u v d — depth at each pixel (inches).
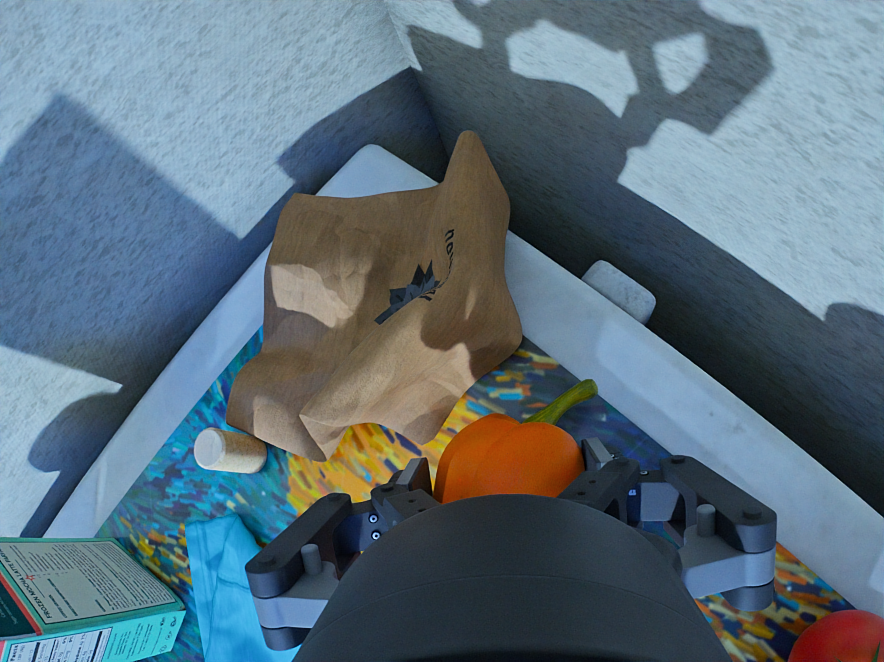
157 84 9.60
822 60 5.41
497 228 10.76
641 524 6.11
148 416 13.00
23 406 11.42
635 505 6.01
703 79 7.45
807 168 7.17
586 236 16.50
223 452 9.92
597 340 10.58
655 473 6.19
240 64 10.85
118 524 12.04
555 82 10.68
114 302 12.21
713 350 15.89
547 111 11.96
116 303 12.28
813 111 6.20
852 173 6.45
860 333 9.09
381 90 14.87
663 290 15.34
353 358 8.79
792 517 8.39
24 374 10.97
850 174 6.50
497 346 10.03
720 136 8.26
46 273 10.09
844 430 12.58
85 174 9.55
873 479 13.09
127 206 10.91
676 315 16.05
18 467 12.24
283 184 14.45
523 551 2.44
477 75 12.82
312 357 11.91
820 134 6.42
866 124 5.59
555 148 13.23
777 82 6.33
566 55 9.59
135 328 13.30
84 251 10.64
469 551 2.50
